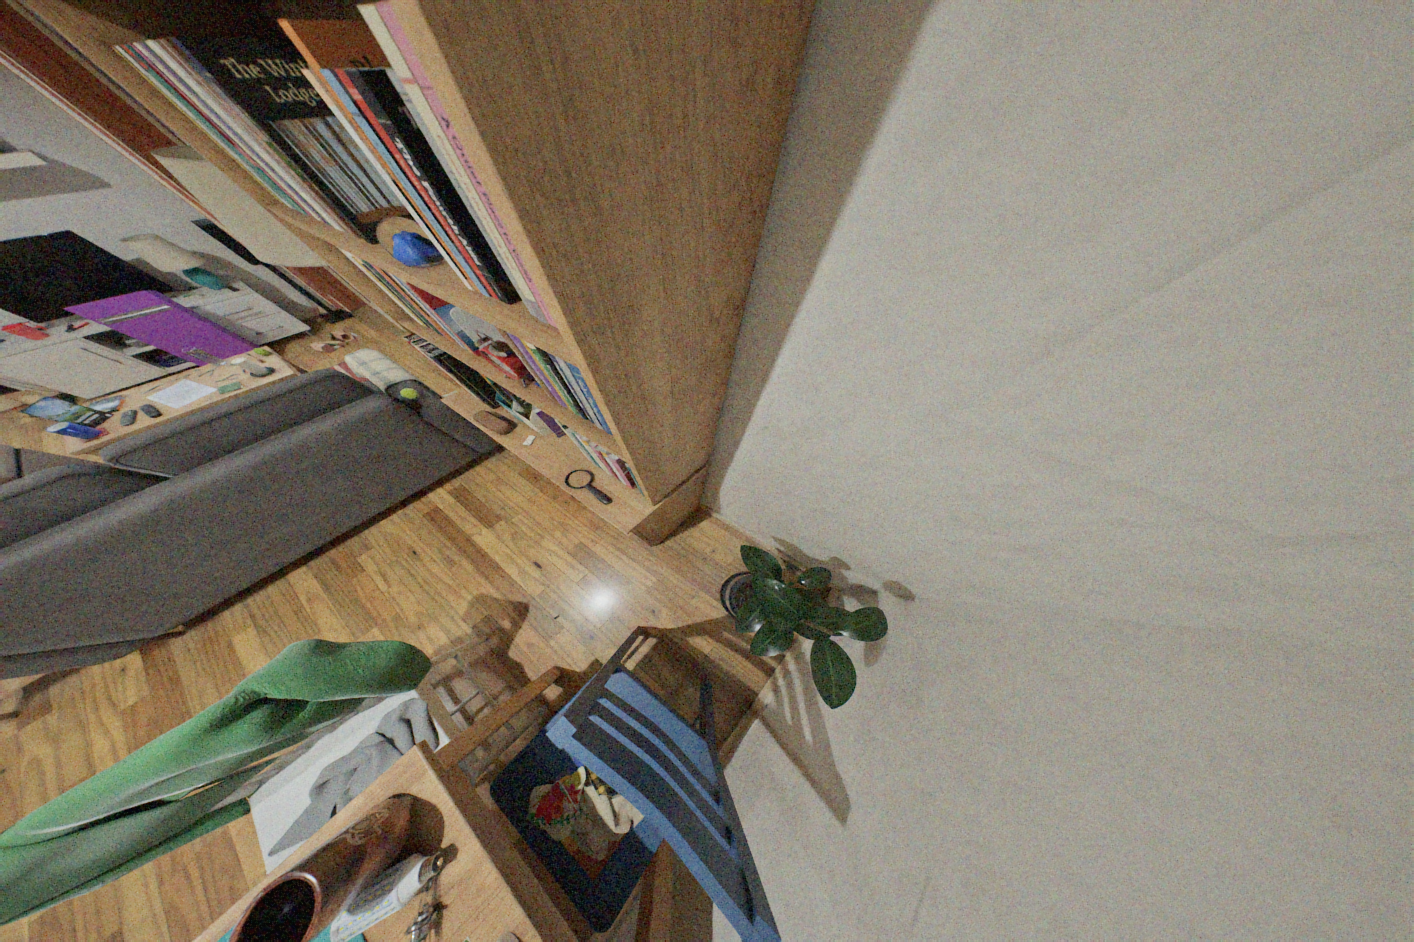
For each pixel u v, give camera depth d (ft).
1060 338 0.831
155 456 3.135
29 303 6.057
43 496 2.813
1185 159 0.542
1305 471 0.766
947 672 2.104
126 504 3.025
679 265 0.846
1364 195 0.484
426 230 0.971
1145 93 0.517
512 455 6.127
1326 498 0.783
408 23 0.337
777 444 2.154
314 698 2.102
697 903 2.225
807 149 0.818
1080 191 0.629
